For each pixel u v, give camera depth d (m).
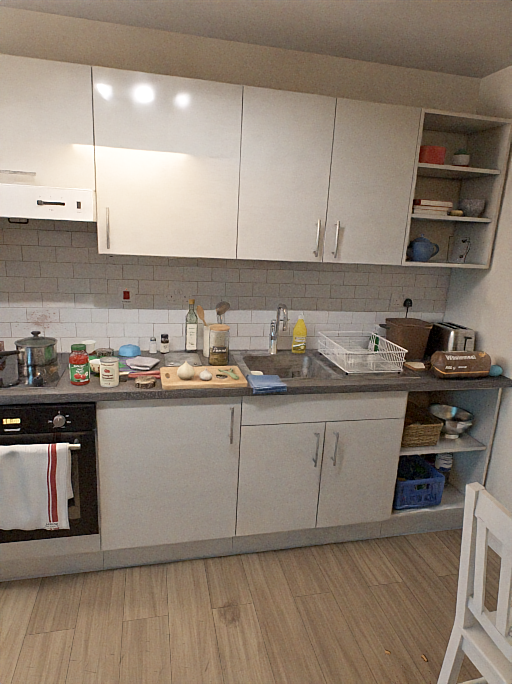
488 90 2.412
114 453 1.900
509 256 2.279
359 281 2.595
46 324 2.271
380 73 2.338
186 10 1.864
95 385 1.872
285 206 2.069
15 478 1.738
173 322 2.413
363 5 1.745
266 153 1.992
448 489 2.611
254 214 2.046
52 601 1.909
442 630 1.872
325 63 2.265
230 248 2.061
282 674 1.650
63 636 1.752
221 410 1.961
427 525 2.480
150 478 1.966
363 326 2.673
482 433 2.418
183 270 2.356
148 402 1.878
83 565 2.071
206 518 2.080
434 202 2.255
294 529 2.207
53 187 1.723
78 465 1.835
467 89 2.463
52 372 1.983
